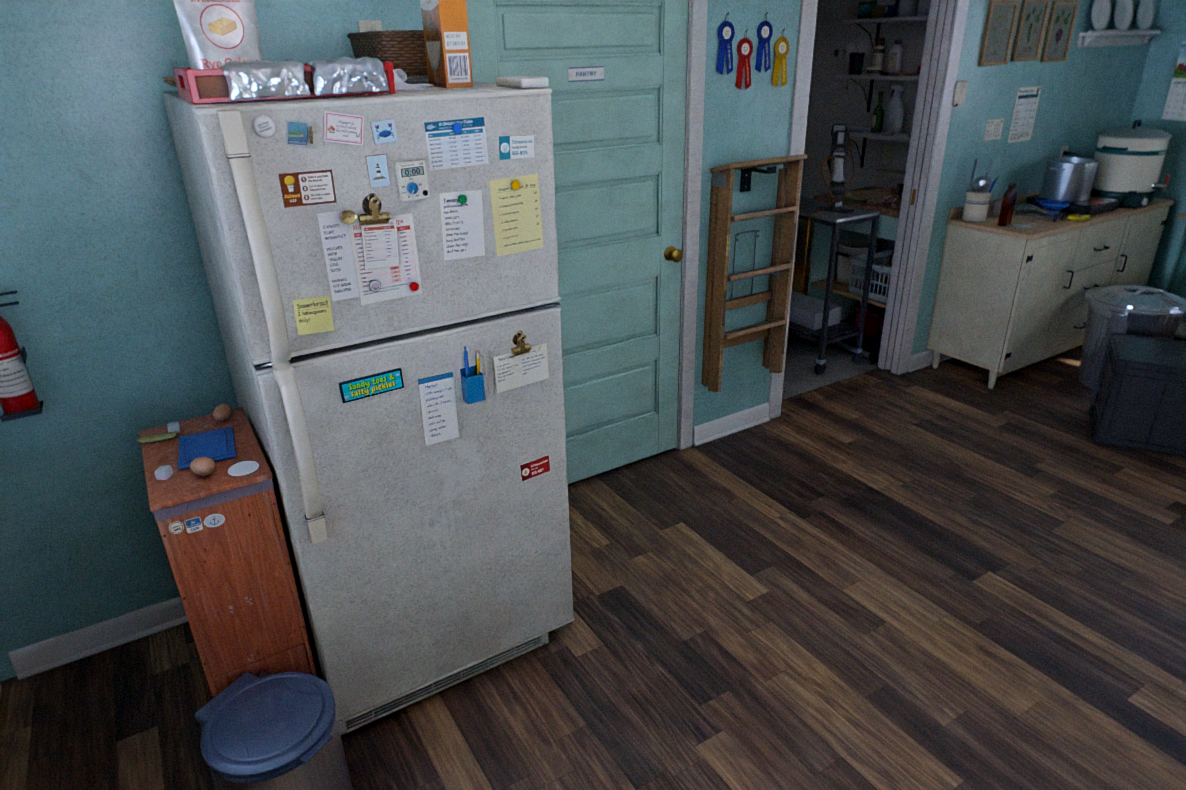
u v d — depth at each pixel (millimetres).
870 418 3838
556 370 2018
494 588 2169
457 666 2198
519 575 2202
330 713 1744
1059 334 4224
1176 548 2821
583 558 2850
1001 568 2739
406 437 1851
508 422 1995
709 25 2882
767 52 3058
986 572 2721
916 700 2205
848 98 4820
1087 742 2061
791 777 1985
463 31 1758
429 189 1667
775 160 3107
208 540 1733
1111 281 4332
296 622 1927
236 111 1402
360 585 1928
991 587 2647
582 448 3283
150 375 2279
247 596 1831
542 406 2035
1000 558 2792
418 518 1950
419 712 2208
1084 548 2834
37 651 2370
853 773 1992
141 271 2172
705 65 2934
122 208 2096
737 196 3248
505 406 1972
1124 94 4574
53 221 2024
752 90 3095
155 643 2492
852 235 4832
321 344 1661
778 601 2607
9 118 1904
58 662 2408
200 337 2316
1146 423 3427
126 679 2351
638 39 2754
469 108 1652
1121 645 2383
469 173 1703
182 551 1710
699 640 2446
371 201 1578
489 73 2505
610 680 2302
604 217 2941
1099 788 1936
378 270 1669
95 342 2173
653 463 3480
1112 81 4457
